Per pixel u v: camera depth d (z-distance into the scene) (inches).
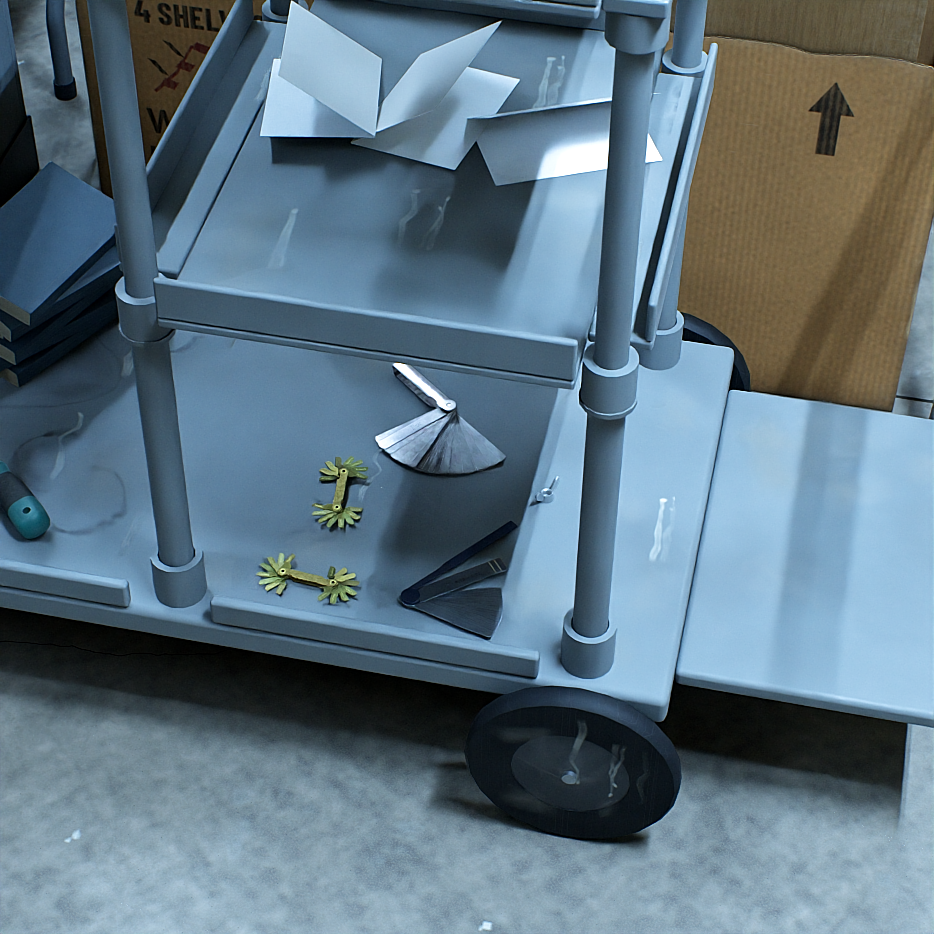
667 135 74.38
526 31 78.97
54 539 80.16
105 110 62.82
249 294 65.56
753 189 89.63
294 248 69.66
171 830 79.72
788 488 83.36
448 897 77.74
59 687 84.59
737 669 76.73
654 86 76.71
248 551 79.82
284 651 77.46
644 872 78.62
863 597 79.30
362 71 75.67
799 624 78.31
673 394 86.32
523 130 74.46
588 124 74.74
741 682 76.38
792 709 84.21
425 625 77.29
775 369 96.23
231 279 68.49
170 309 66.65
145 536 80.32
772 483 83.55
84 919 76.90
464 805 80.70
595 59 77.70
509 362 65.14
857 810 80.74
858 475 83.93
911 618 78.58
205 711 83.80
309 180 72.29
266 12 79.69
